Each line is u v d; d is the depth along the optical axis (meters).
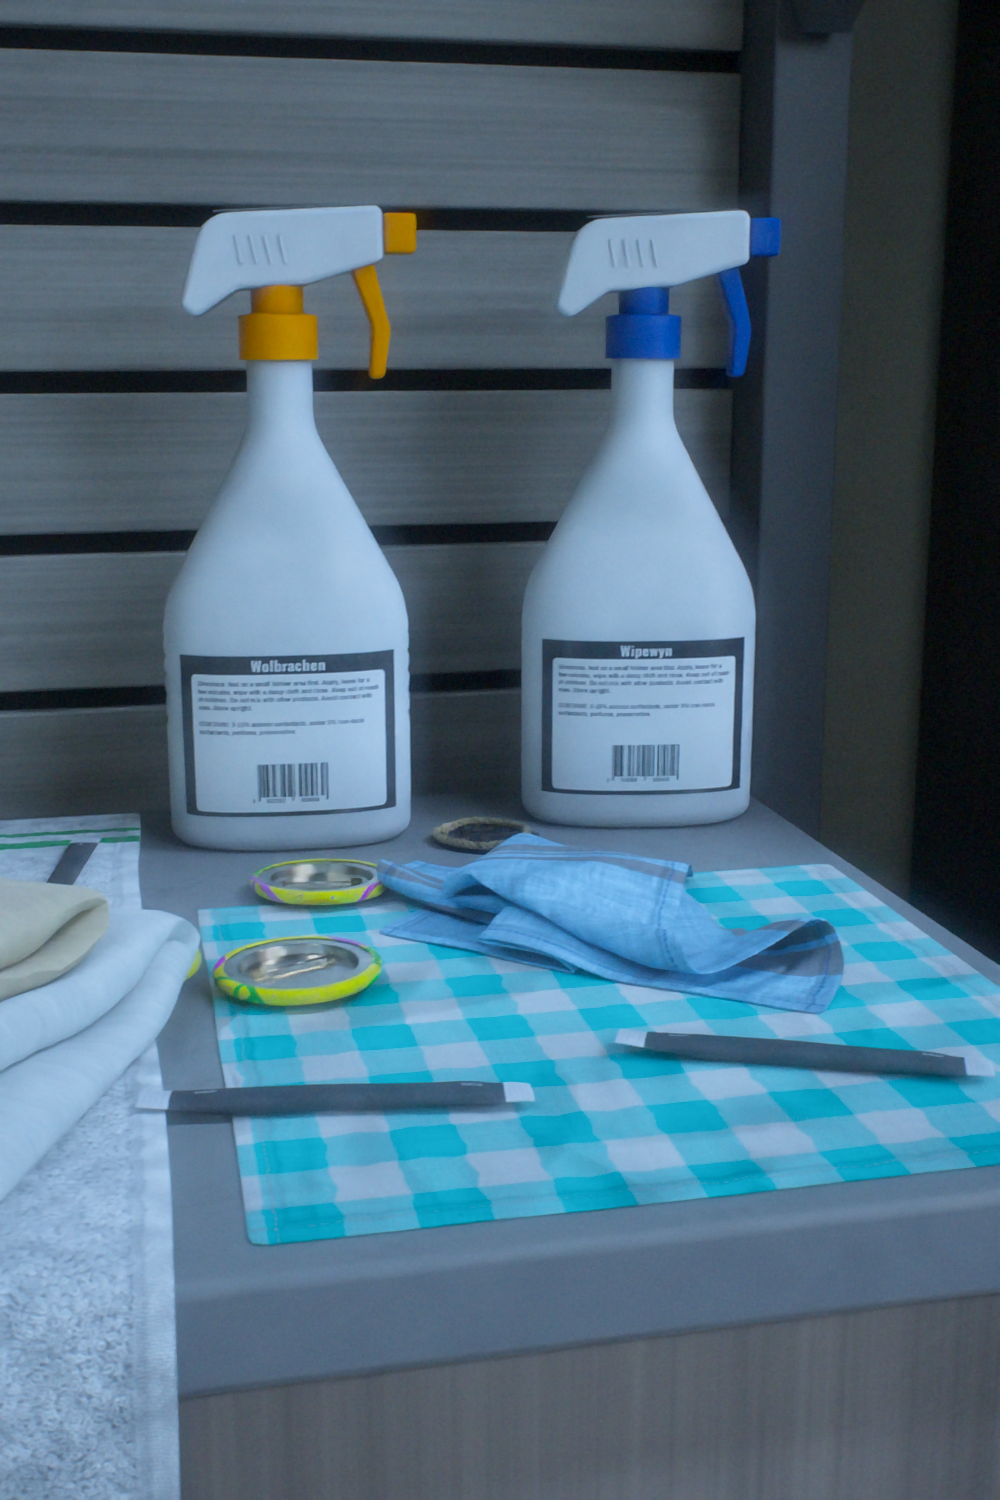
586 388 0.861
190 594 0.710
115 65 0.771
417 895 0.645
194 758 0.722
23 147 0.770
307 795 0.725
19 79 0.763
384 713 0.728
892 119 0.929
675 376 0.870
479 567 0.857
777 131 0.801
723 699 0.755
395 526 0.856
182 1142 0.462
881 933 0.624
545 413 0.847
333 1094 0.475
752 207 0.830
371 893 0.654
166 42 0.784
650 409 0.737
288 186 0.798
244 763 0.719
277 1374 0.400
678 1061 0.512
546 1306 0.411
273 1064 0.511
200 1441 0.413
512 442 0.847
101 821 0.766
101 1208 0.417
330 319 0.815
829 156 0.809
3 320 0.784
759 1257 0.421
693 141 0.834
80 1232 0.403
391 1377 0.420
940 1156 0.451
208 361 0.807
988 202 0.882
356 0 0.787
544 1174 0.442
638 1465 0.441
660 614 0.742
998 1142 0.459
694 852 0.730
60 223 0.791
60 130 0.771
